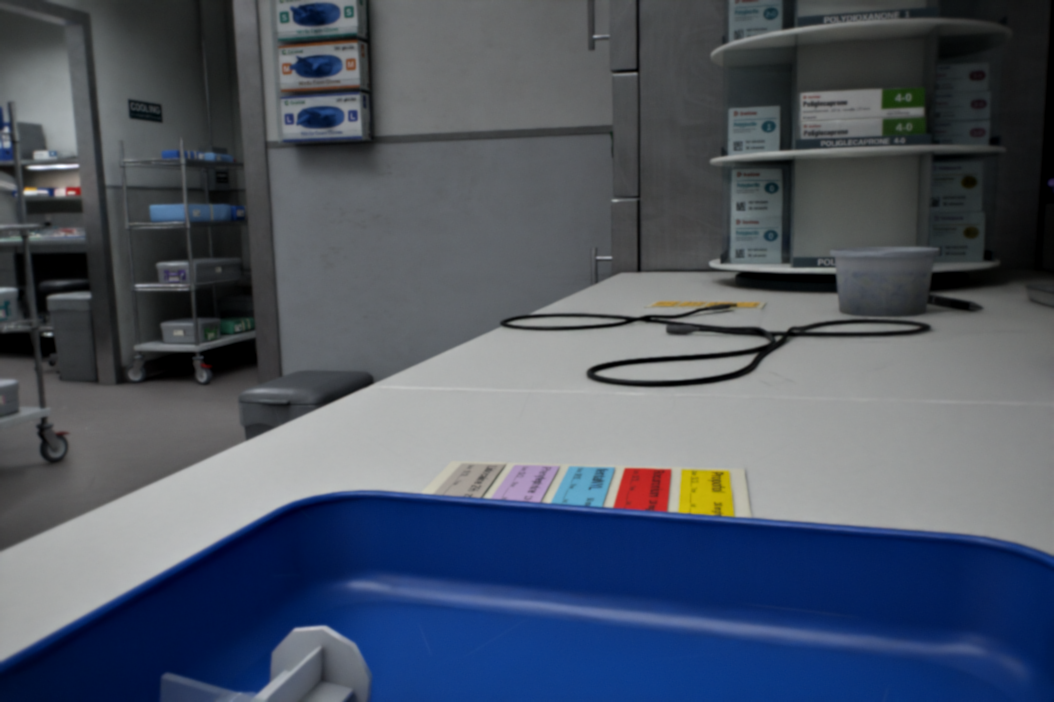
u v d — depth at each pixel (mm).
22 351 7509
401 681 211
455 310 2654
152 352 6224
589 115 2476
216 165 5926
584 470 382
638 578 241
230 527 328
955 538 218
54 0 5328
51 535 324
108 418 4882
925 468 380
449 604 251
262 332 2808
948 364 621
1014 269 1469
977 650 213
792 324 847
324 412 516
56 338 6012
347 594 257
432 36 2550
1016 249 1464
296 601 249
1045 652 200
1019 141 1439
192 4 6591
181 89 6484
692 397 533
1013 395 518
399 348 2716
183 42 6498
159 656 201
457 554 256
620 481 368
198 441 4330
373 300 2713
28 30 7430
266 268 2772
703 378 572
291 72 2589
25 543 317
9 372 6466
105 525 333
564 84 2480
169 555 302
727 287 1250
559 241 2548
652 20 1548
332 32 2541
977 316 873
